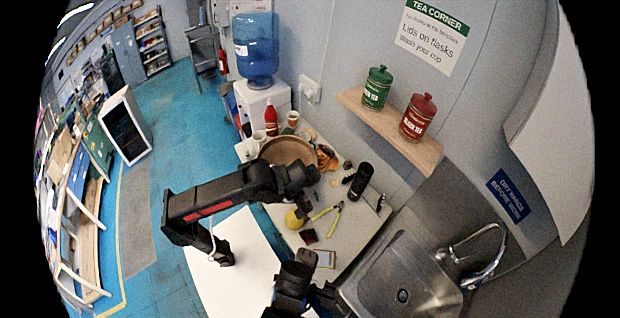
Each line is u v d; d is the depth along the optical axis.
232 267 0.581
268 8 0.885
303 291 0.231
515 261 0.253
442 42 0.330
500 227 0.261
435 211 0.551
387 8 0.410
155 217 1.197
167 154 1.691
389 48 0.477
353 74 0.650
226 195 0.292
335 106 0.823
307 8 0.669
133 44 2.242
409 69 0.455
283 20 0.847
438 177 0.500
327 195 0.767
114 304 0.479
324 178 0.824
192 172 1.596
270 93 0.914
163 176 1.495
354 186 0.686
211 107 2.350
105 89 2.200
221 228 0.674
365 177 0.617
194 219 0.290
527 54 0.131
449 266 0.498
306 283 0.242
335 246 0.626
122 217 1.052
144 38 2.614
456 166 0.432
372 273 0.625
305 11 0.688
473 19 0.227
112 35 1.519
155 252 1.002
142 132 1.464
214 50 3.145
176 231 0.267
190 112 2.242
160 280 0.877
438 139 0.463
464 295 0.410
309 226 0.668
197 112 2.251
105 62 1.675
